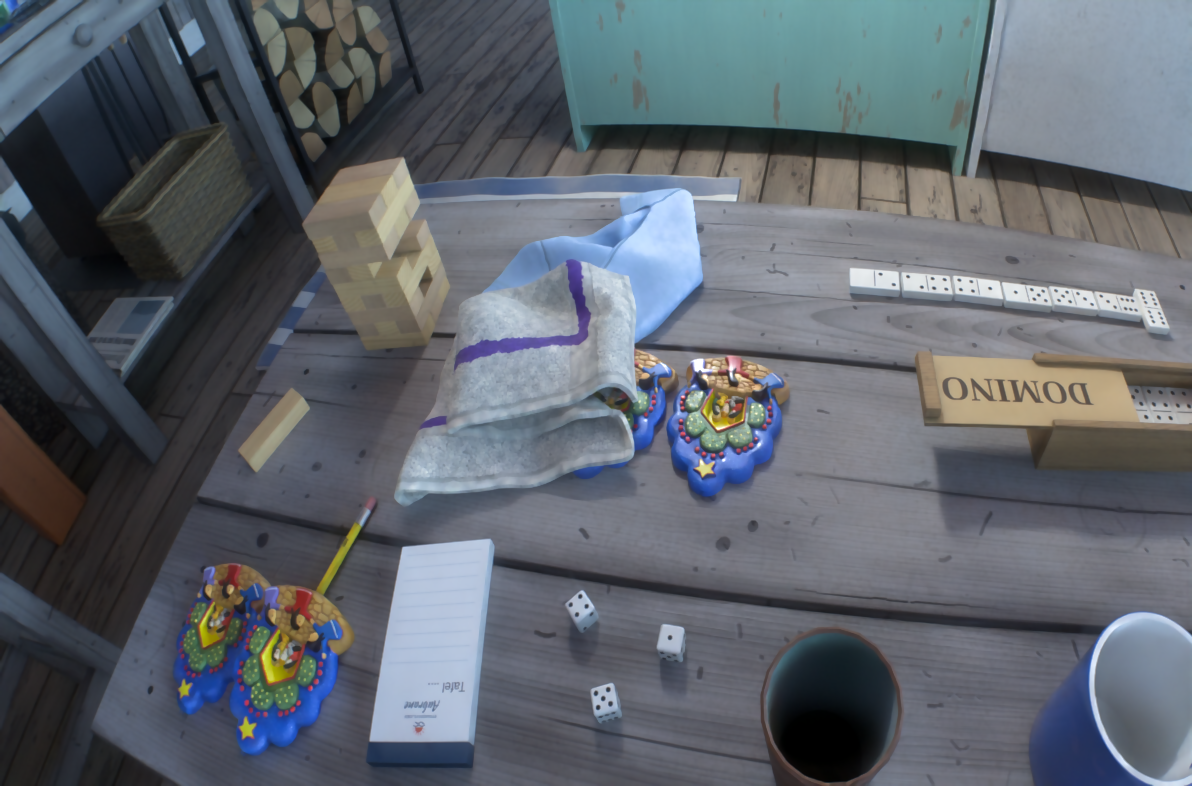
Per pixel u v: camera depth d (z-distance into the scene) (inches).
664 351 21.13
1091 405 17.11
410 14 97.94
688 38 52.47
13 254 27.68
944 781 13.53
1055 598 15.76
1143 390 18.10
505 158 63.04
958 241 23.96
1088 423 16.56
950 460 18.32
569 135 64.91
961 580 16.23
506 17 89.59
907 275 22.36
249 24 46.03
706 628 15.89
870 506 17.60
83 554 37.59
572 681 15.20
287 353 22.41
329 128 62.31
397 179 19.31
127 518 39.65
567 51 54.55
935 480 17.96
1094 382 17.59
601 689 14.42
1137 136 50.28
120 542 38.21
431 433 18.31
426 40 88.09
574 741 14.38
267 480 18.92
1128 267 23.12
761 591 16.36
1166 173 51.92
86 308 57.52
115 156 56.98
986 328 21.27
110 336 41.90
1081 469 17.85
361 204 18.10
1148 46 44.38
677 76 55.27
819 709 14.47
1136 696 12.89
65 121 48.85
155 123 62.13
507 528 17.63
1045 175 57.88
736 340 21.29
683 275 22.24
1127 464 17.56
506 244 25.06
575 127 60.27
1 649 32.51
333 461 19.24
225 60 44.39
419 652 15.22
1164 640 11.53
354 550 17.37
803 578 16.51
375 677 15.22
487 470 18.22
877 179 57.23
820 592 16.27
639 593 16.47
